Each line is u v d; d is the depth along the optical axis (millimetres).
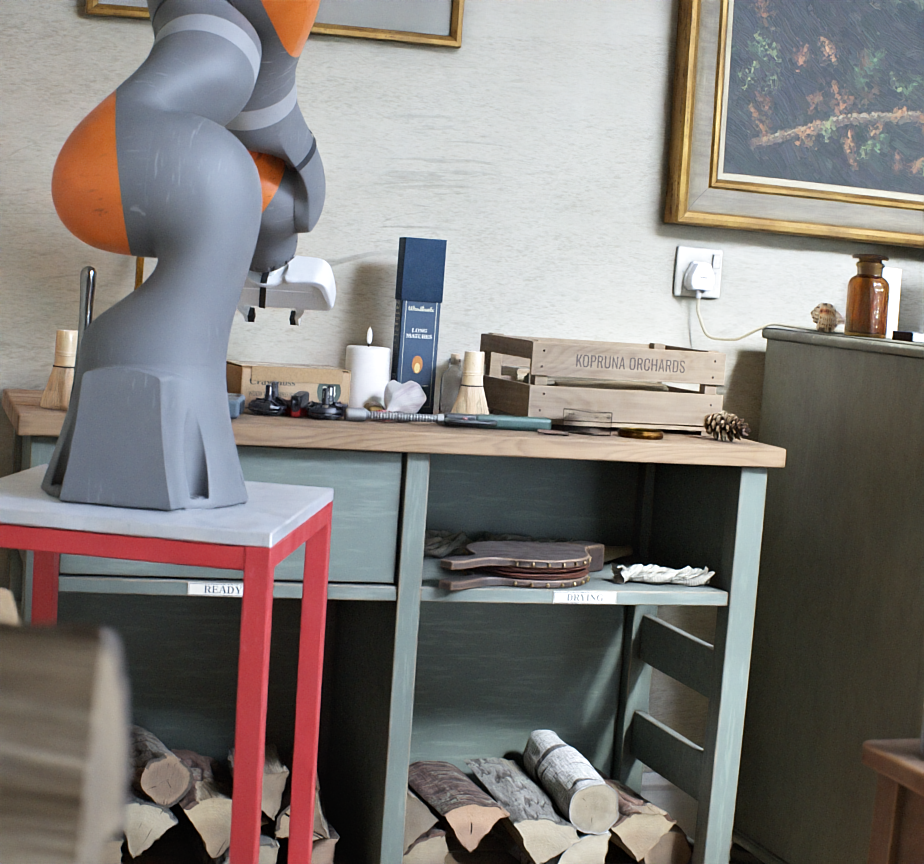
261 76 2461
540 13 3112
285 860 2769
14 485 2153
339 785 3008
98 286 2946
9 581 2887
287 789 2799
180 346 2075
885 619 2786
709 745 2875
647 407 2911
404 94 3059
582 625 3205
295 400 2730
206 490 2089
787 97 3237
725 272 3256
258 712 1950
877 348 2829
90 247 2936
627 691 3211
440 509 3110
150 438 2019
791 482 3112
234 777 1958
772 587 3160
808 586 3034
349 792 2942
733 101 3208
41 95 2889
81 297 2542
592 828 2856
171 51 2190
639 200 3196
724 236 3249
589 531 3191
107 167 2056
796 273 3296
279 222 2665
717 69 3179
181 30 2218
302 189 2643
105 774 658
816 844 2950
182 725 3020
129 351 2066
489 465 3127
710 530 2956
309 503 2197
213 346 2107
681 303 3237
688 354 2926
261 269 2762
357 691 2918
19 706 618
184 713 3019
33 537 1957
